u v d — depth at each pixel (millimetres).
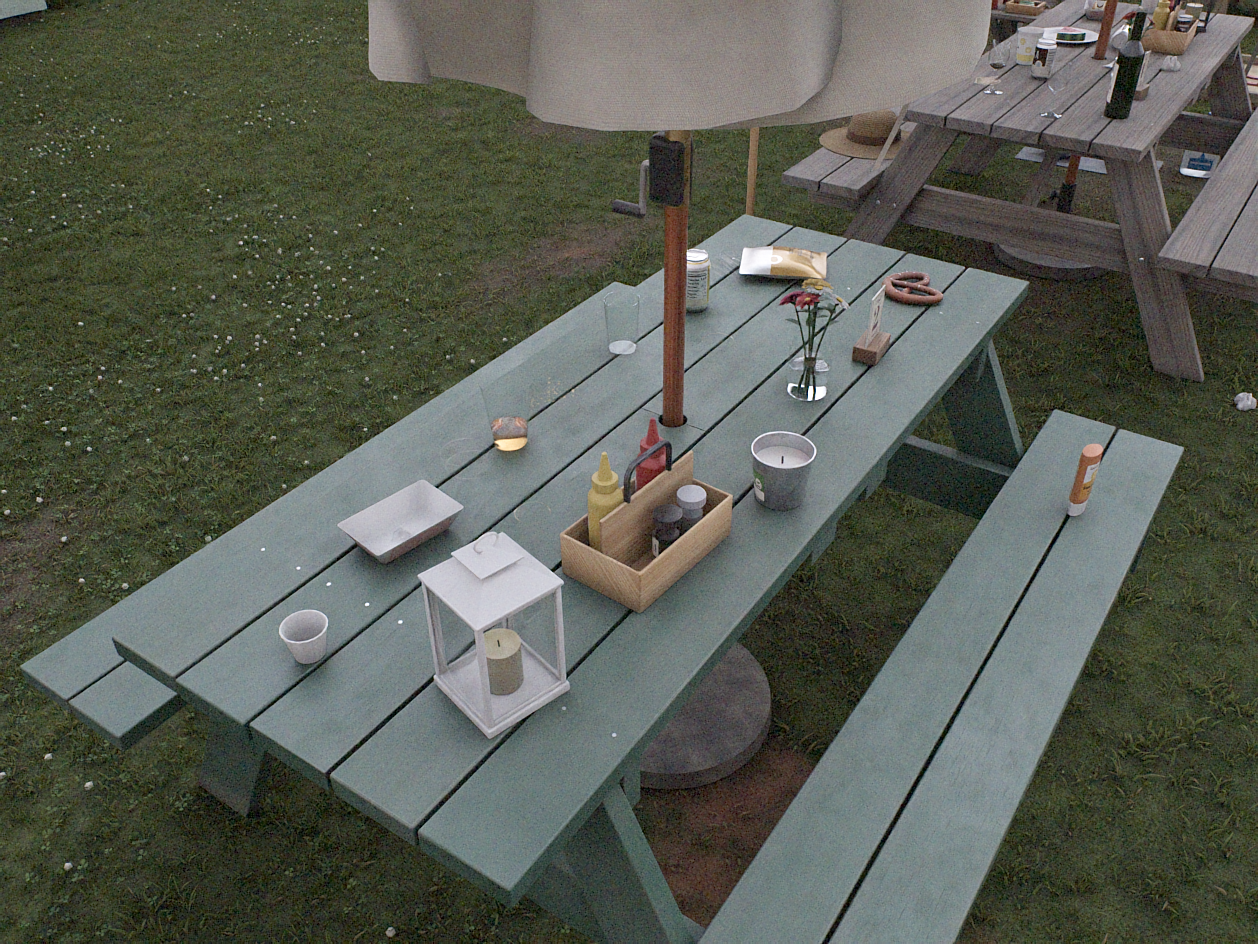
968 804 1637
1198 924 1979
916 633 1936
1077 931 1971
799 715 2395
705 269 2261
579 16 1272
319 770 1341
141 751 2334
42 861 2115
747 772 2270
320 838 2128
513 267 4293
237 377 3617
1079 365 3619
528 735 1381
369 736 1391
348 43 7119
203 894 2053
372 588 1613
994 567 2079
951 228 3787
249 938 1979
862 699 1811
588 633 1530
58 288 4187
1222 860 2086
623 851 1394
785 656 2542
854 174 3782
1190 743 2318
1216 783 2233
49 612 2695
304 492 2302
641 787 2242
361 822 2180
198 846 2139
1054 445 2412
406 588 1612
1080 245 3563
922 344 2195
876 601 2692
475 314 3970
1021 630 1939
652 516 1636
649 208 4770
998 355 3680
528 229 4598
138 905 2035
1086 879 2029
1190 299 3986
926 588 2713
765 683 2405
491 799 1301
